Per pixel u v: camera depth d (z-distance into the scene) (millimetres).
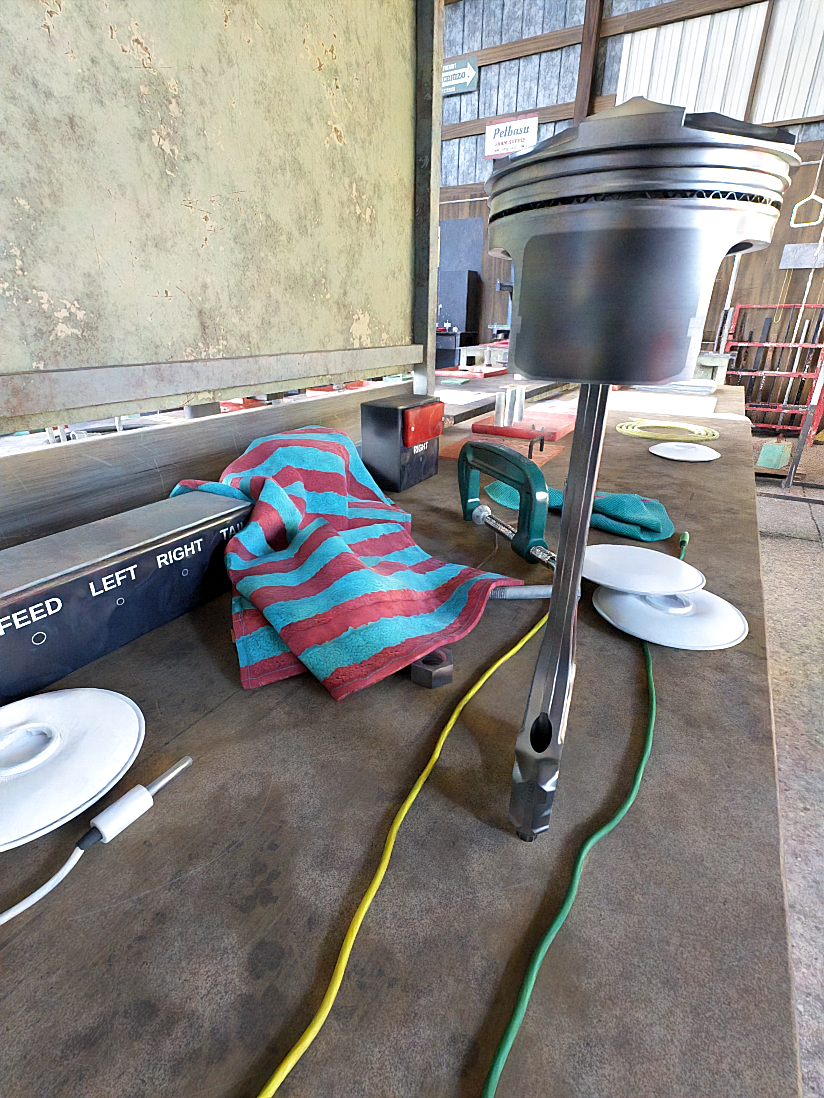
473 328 6647
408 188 1017
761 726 343
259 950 220
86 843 255
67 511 612
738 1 4600
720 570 556
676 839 268
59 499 601
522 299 170
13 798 267
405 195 1013
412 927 228
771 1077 184
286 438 606
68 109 513
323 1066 186
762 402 5416
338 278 899
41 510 587
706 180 141
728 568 561
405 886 245
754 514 718
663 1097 179
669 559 497
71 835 268
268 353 799
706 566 565
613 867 254
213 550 479
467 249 6379
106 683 380
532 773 244
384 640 382
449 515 708
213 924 229
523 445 1081
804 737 1500
